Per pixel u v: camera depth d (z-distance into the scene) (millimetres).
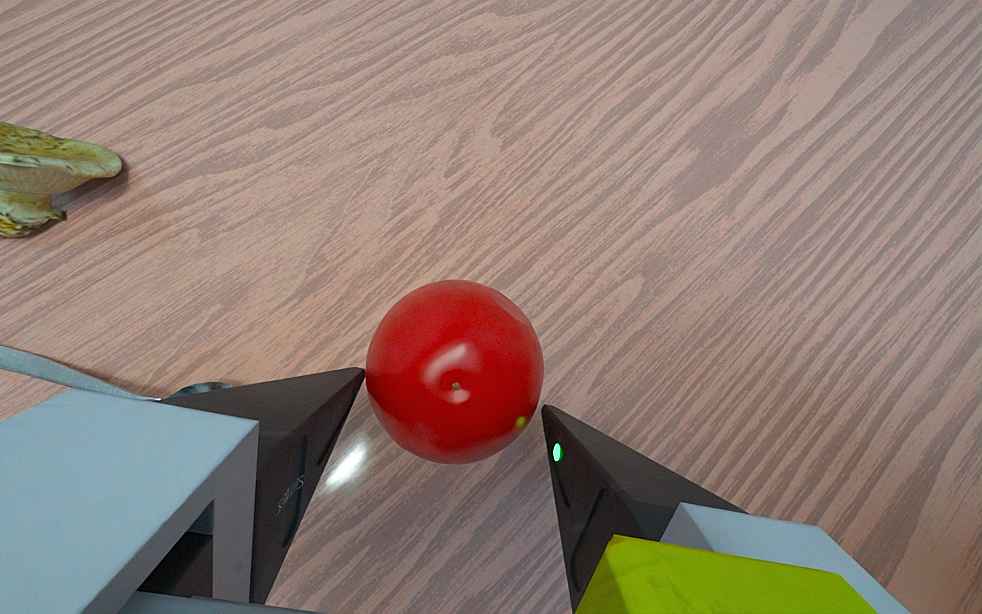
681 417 159
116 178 176
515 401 81
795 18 222
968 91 213
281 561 64
